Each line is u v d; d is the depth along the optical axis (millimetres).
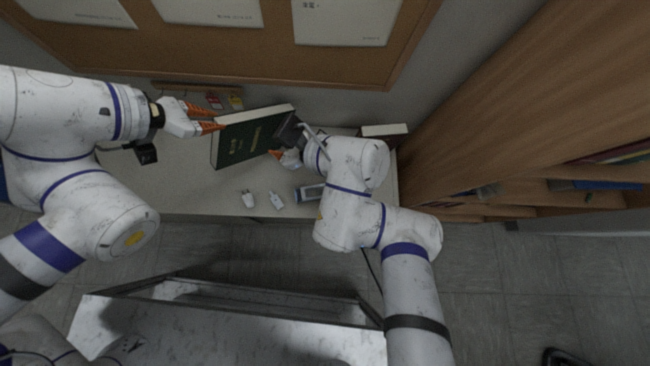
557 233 1306
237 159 737
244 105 796
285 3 434
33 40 533
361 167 415
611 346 1437
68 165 358
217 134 605
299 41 516
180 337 820
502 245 1572
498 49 532
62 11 461
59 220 319
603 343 1439
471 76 616
